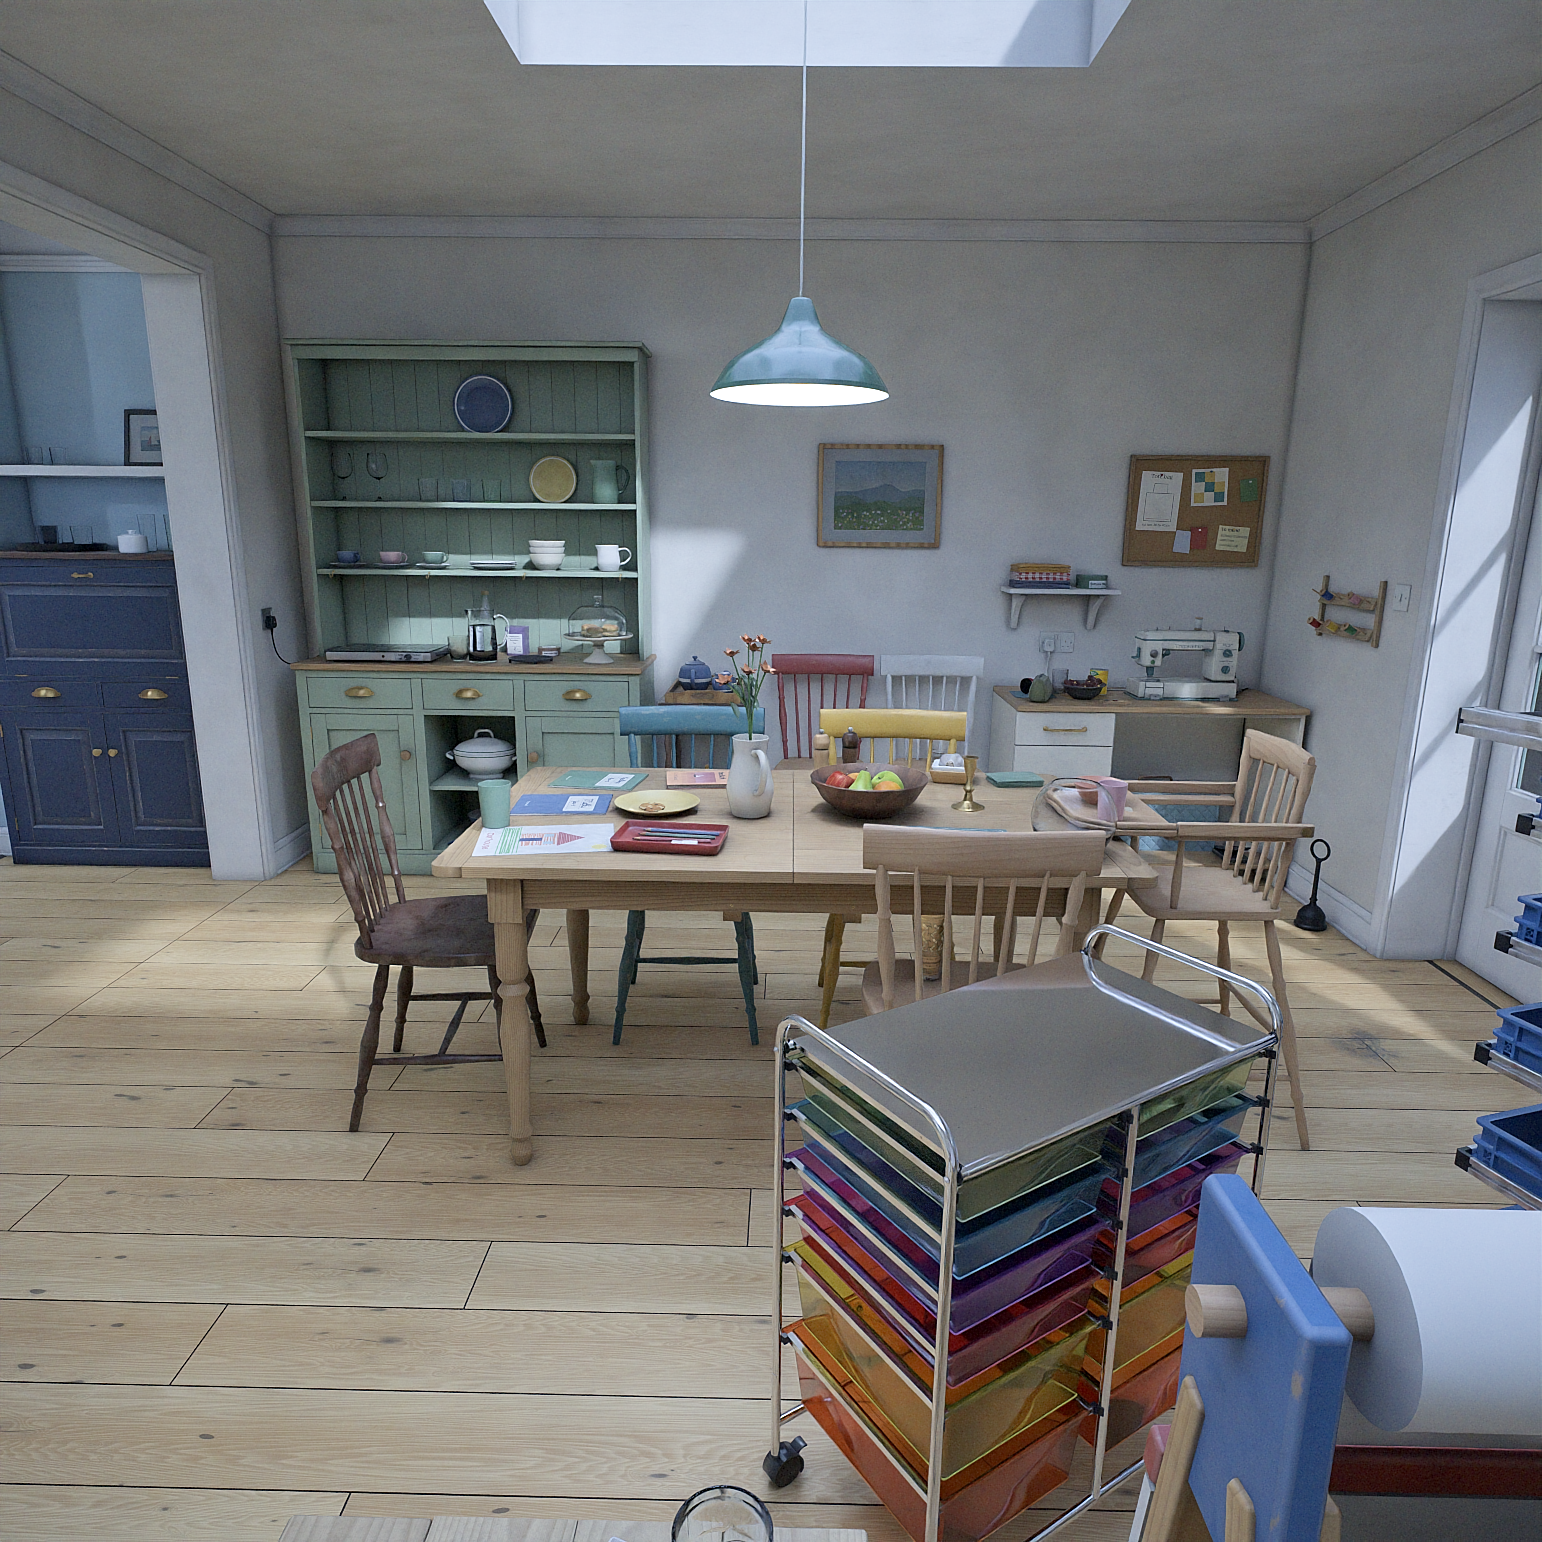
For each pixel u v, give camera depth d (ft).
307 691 13.662
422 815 14.022
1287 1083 9.105
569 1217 7.248
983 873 6.244
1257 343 13.939
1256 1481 1.214
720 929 12.419
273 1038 9.699
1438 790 11.307
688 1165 7.850
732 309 13.955
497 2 8.319
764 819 8.170
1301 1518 1.161
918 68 9.048
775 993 10.743
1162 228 13.564
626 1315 6.359
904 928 12.515
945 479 14.412
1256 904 8.120
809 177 11.921
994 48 8.959
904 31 8.941
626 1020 10.125
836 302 13.912
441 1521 3.286
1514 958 10.758
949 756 9.363
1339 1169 7.889
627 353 13.223
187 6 8.094
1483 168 10.250
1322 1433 1.134
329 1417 5.614
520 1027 7.534
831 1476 5.299
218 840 13.798
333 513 14.462
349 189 12.539
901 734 10.319
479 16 8.202
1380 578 11.941
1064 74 9.136
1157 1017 4.979
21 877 13.941
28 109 9.467
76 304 14.083
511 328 14.058
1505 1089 9.047
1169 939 12.270
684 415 14.277
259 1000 10.459
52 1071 9.081
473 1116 8.464
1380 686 11.909
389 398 14.180
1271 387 14.064
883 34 8.949
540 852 7.282
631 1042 9.698
